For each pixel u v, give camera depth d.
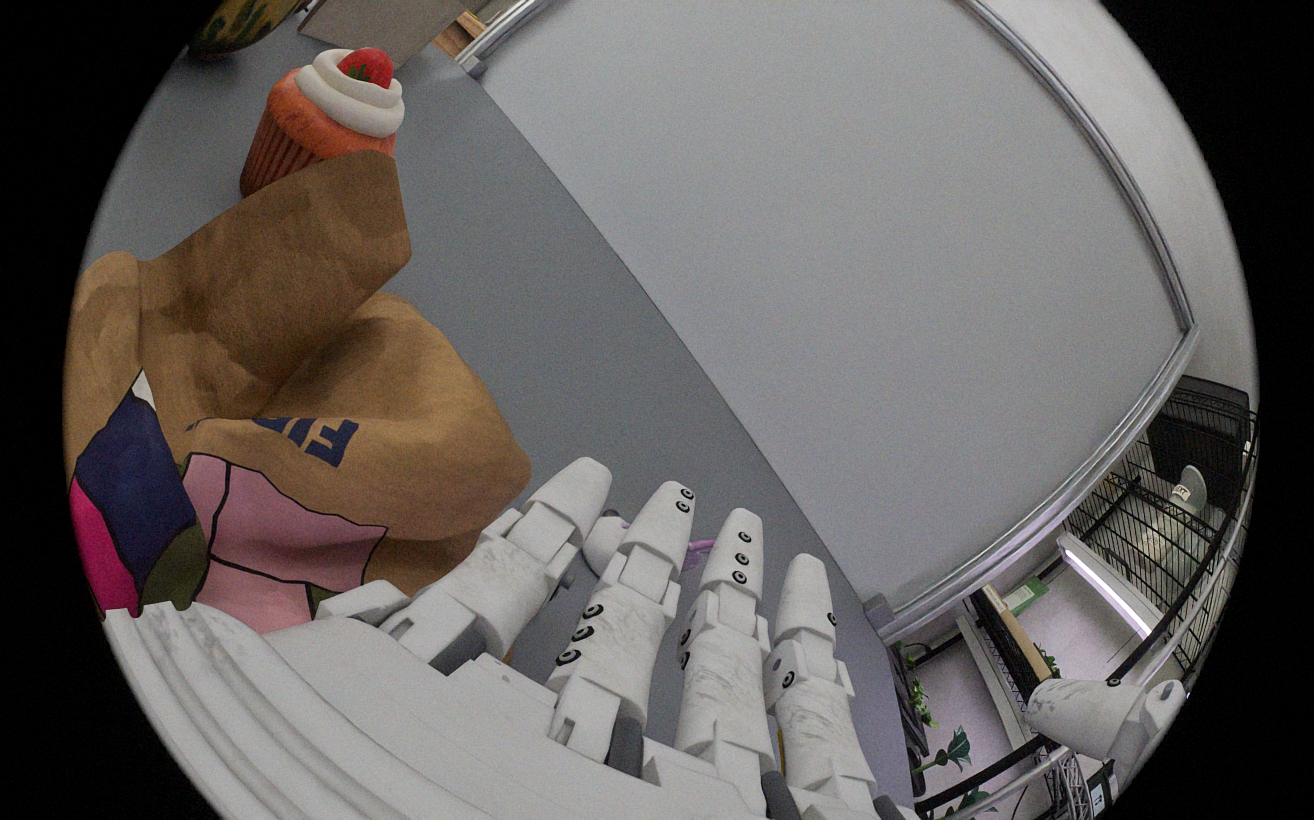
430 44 0.618
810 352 0.641
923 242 0.574
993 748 0.706
